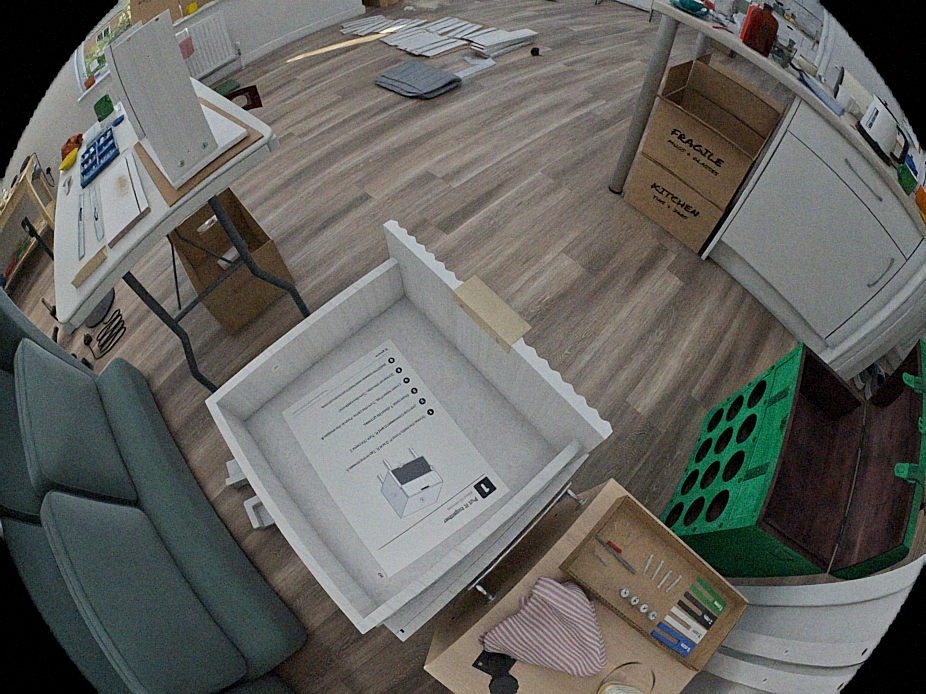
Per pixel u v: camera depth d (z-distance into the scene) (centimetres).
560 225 152.5
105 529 60.5
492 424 61.1
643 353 130.7
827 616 40.7
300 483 56.6
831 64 95.7
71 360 96.3
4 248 122.5
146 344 128.9
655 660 51.1
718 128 124.2
